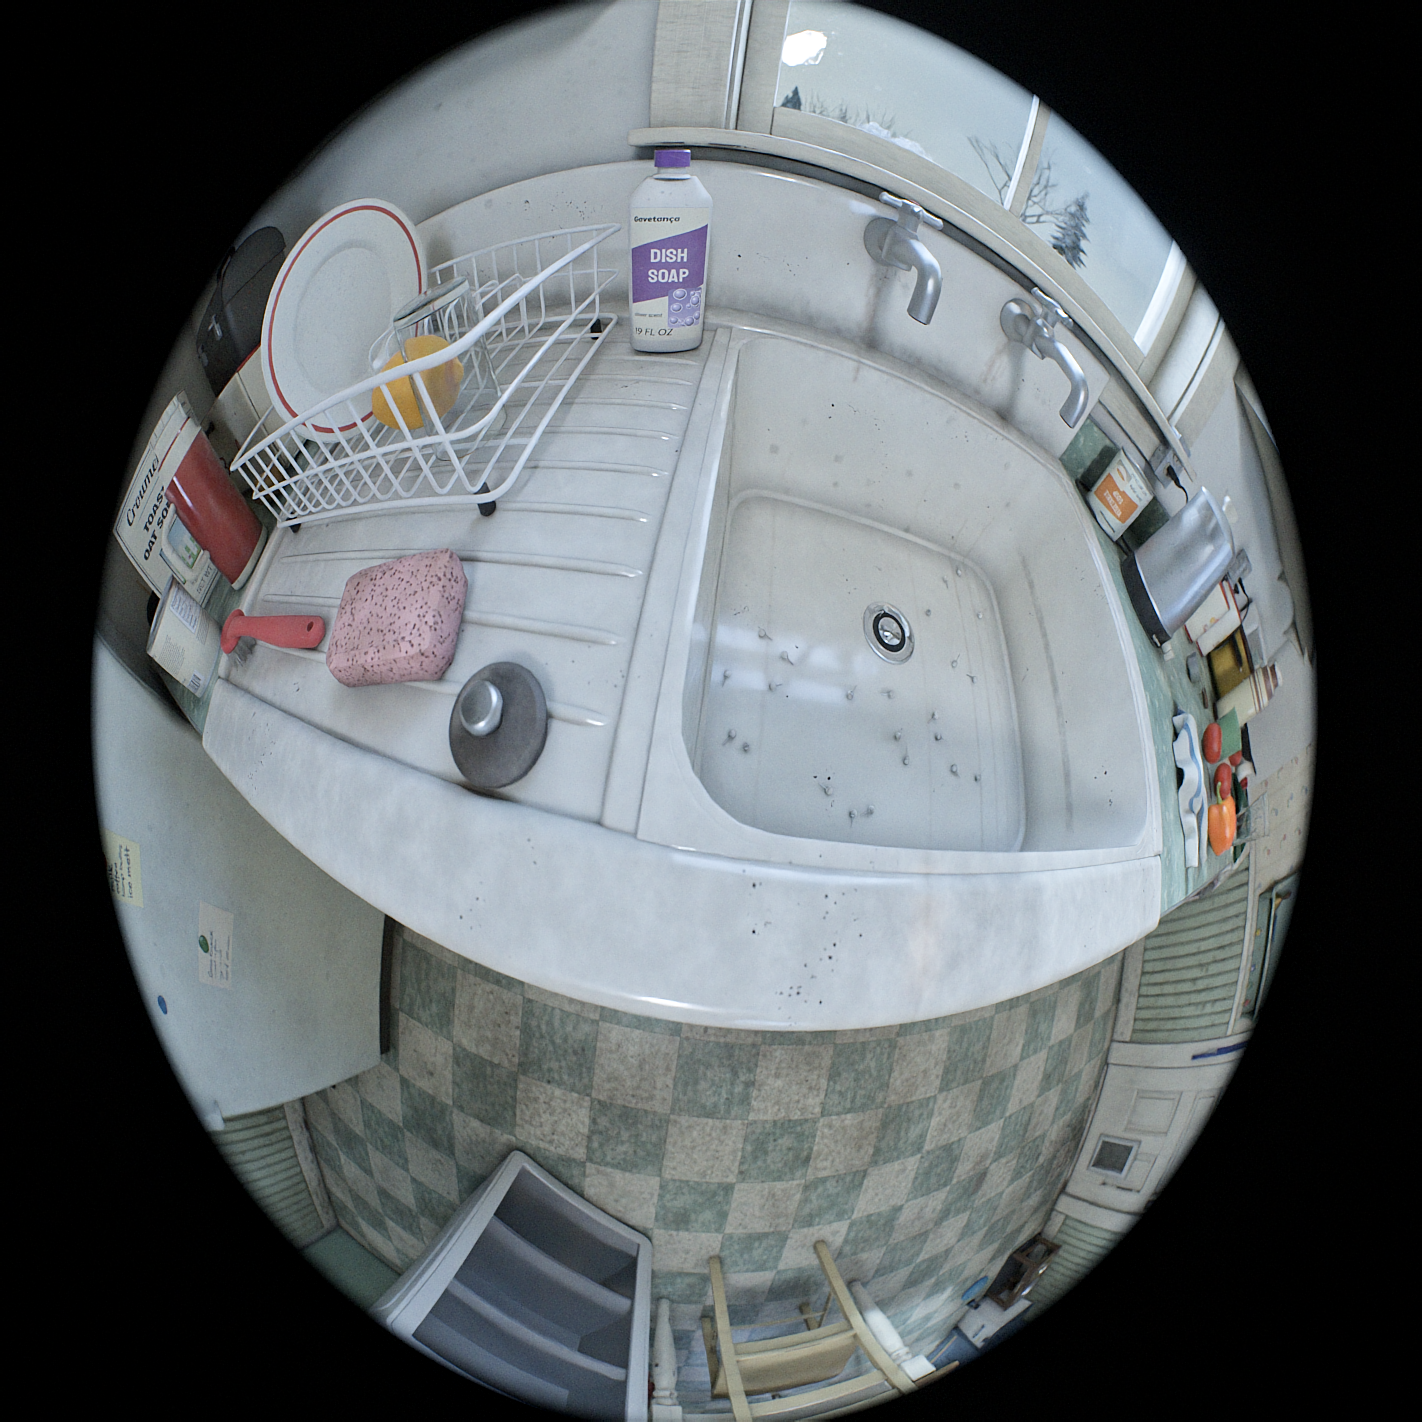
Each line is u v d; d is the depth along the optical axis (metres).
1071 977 0.920
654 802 0.184
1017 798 0.422
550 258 0.301
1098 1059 0.741
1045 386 0.297
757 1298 0.484
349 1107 0.567
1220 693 0.296
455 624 0.201
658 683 0.205
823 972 0.160
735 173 0.208
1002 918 0.169
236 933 0.244
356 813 0.160
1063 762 0.354
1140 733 0.230
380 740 0.186
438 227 0.209
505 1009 0.851
